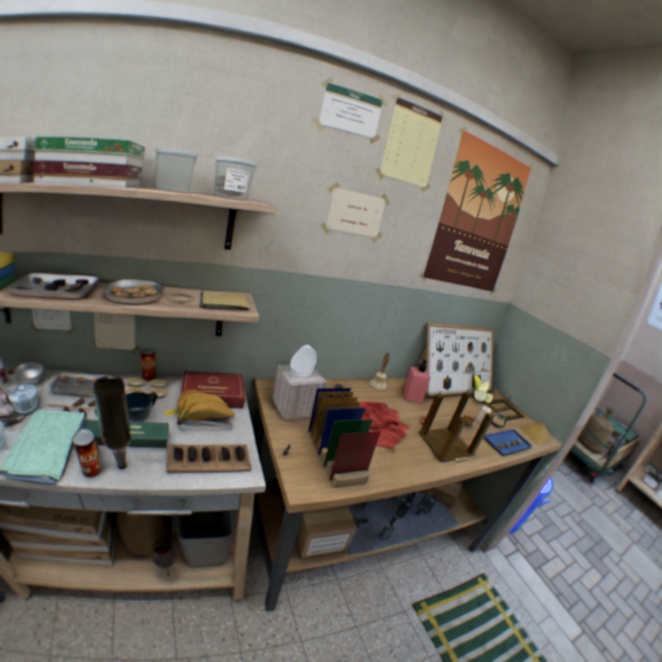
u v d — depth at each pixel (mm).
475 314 1555
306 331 1292
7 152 558
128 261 969
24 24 526
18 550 795
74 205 836
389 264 1285
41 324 934
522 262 1523
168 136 854
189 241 1012
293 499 792
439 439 1141
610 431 2199
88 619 846
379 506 1509
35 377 874
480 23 945
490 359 1594
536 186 1358
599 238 1140
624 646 899
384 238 1231
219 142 912
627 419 2450
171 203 943
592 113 1089
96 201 857
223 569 1101
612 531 1697
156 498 754
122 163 681
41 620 751
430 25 911
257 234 1076
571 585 1321
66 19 575
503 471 1548
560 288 1334
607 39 860
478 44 985
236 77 838
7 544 954
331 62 897
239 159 806
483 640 1060
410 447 1082
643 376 2347
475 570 1443
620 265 1054
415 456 1041
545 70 1106
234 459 859
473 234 1350
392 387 1452
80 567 900
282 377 1099
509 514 1459
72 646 721
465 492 1681
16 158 576
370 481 903
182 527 1119
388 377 1534
